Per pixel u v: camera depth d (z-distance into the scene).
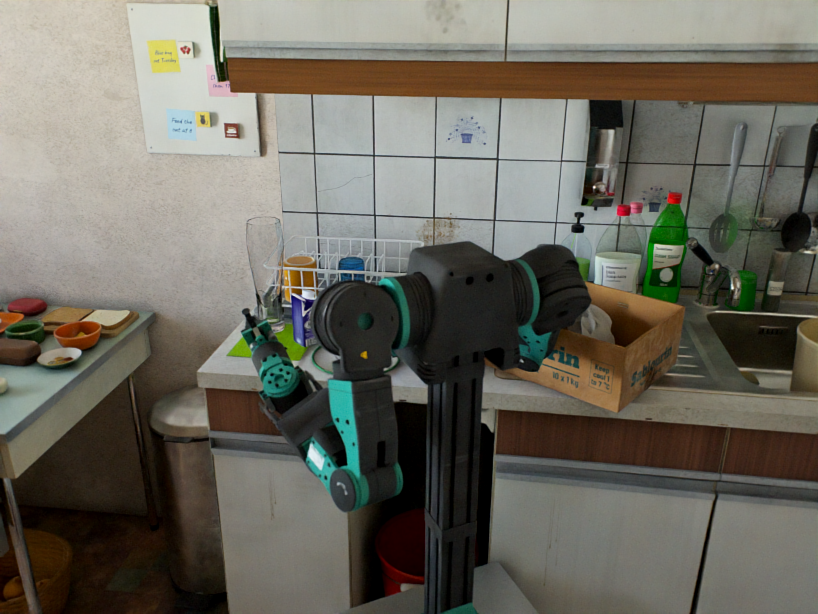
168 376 2.173
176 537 1.983
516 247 1.870
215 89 1.816
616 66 1.400
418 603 1.419
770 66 1.364
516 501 1.473
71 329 1.897
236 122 1.841
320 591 1.640
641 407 1.331
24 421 1.549
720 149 1.711
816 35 1.314
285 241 1.955
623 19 1.347
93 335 1.836
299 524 1.576
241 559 1.637
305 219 1.923
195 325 2.093
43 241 2.059
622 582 1.512
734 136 1.656
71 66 1.856
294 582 1.640
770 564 1.444
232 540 1.619
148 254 2.028
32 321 1.923
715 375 1.435
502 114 1.750
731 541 1.437
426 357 0.959
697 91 1.397
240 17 1.442
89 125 1.909
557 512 1.469
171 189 1.944
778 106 1.659
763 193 1.735
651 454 1.389
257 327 1.151
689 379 1.427
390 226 1.897
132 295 2.085
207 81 1.811
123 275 2.064
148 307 2.093
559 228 1.836
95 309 2.072
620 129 1.639
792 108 1.657
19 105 1.916
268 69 1.496
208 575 2.009
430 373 0.962
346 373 0.926
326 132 1.827
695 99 1.403
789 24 1.314
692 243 1.651
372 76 1.471
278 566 1.629
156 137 1.886
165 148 1.894
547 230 1.842
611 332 1.544
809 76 1.362
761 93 1.383
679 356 1.522
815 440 1.330
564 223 1.830
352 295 0.903
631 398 1.322
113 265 2.057
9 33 1.847
